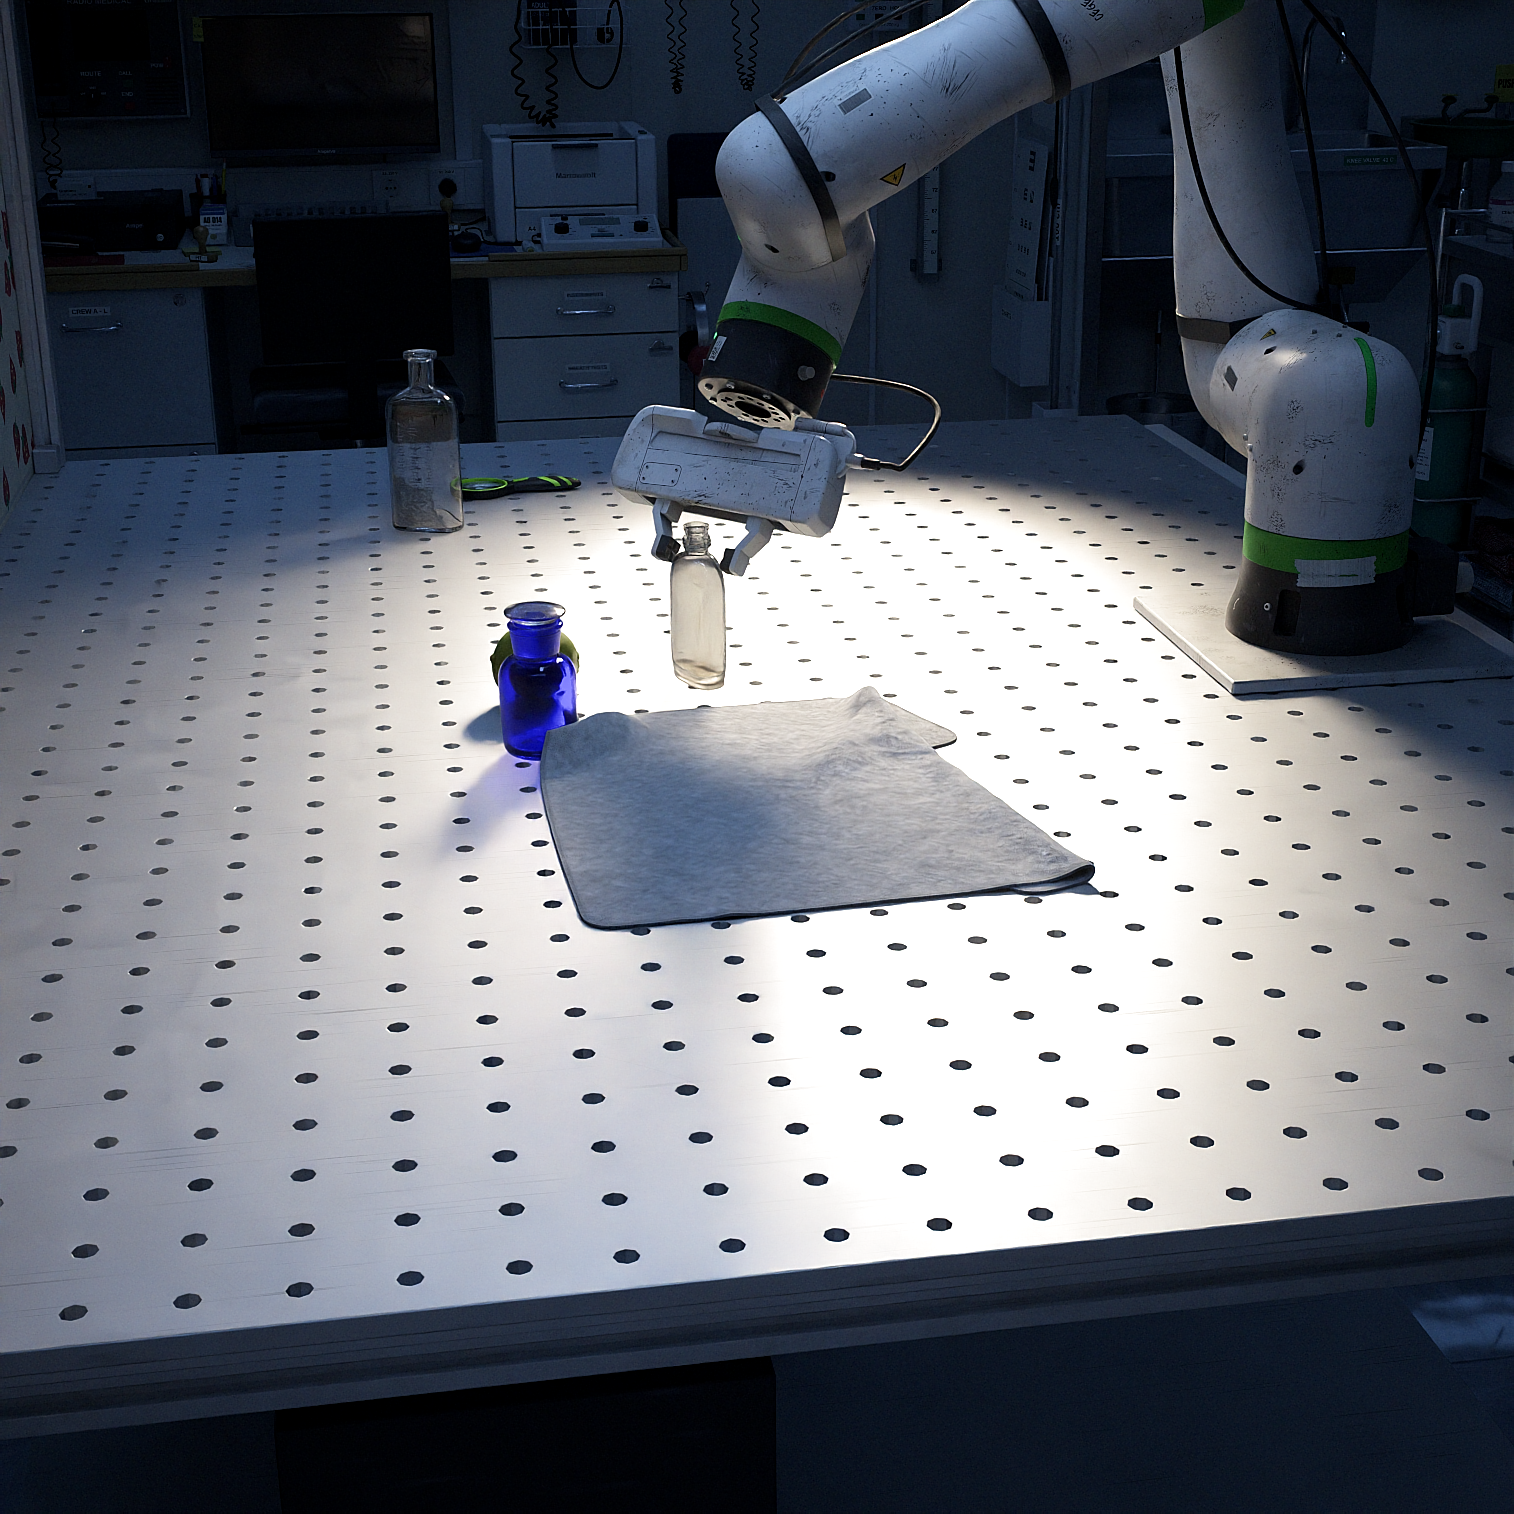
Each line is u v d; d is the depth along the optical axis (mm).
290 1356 1018
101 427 4758
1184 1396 1941
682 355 5063
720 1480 1486
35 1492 1834
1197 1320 2046
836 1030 1272
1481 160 5774
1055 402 5223
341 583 2130
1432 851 1507
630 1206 1101
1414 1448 1874
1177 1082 1213
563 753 1658
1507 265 3883
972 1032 1269
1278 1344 2010
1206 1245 1082
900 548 2232
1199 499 2408
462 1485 1452
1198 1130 1165
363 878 1478
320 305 4614
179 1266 1055
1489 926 1396
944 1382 1962
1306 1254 1108
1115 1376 1968
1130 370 5805
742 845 1520
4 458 2367
